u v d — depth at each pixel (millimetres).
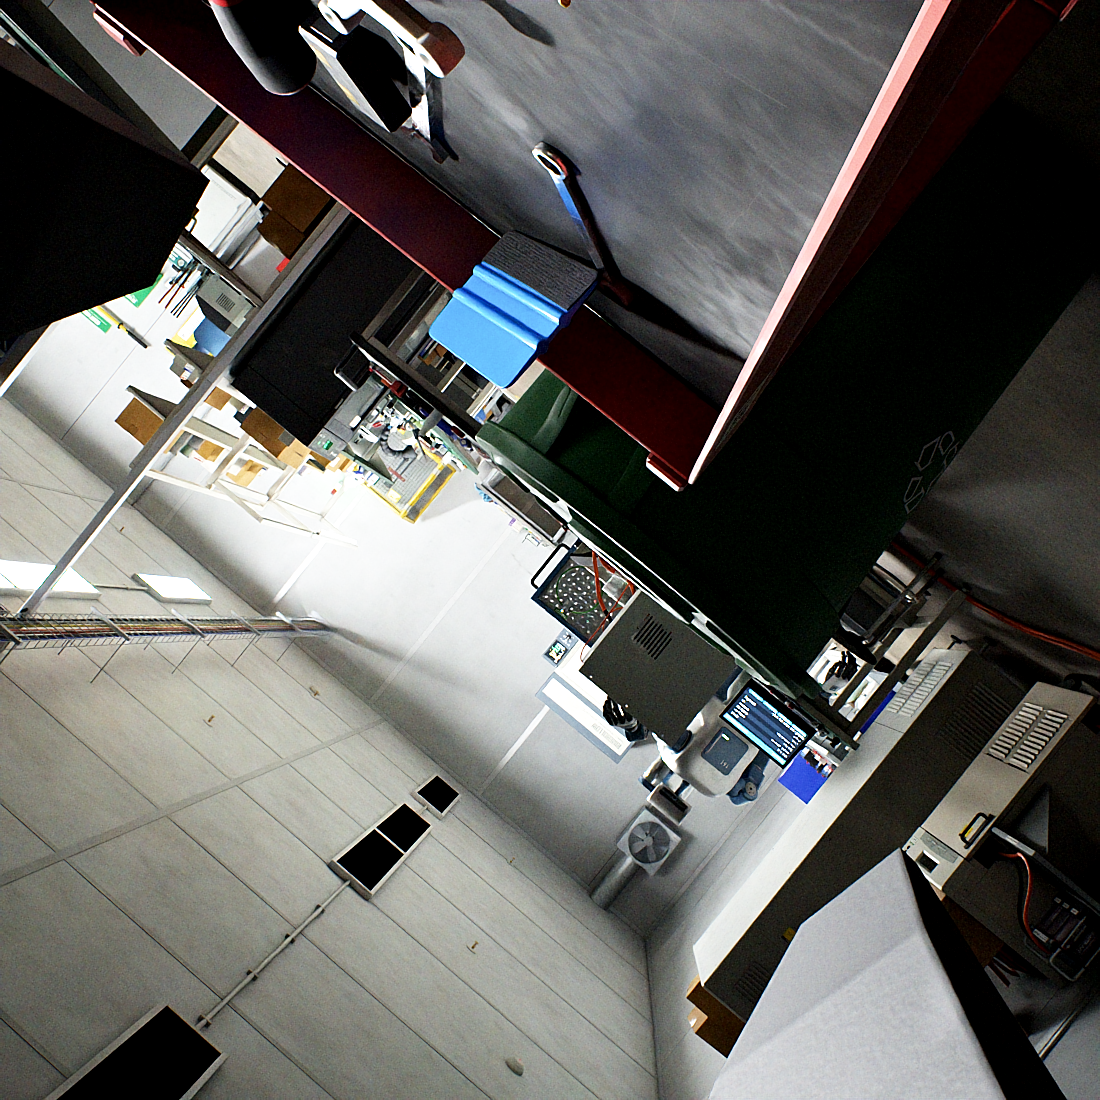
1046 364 2629
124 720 6962
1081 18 1628
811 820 5877
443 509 12225
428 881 8445
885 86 187
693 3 306
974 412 2057
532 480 1996
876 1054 68
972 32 207
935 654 6030
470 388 9509
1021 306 1996
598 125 434
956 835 4705
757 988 5486
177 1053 4320
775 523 1904
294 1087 4791
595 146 456
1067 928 4253
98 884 5080
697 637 4035
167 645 8919
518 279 643
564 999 8304
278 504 8484
